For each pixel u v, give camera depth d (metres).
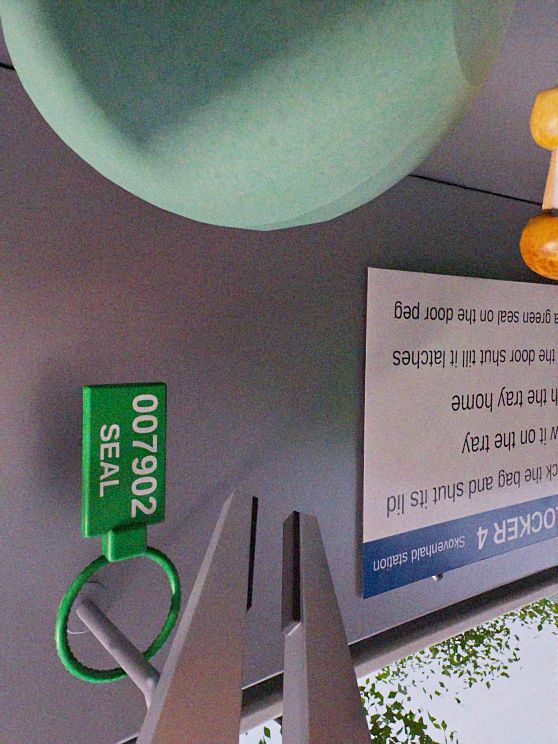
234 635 0.136
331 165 0.077
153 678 0.161
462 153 0.257
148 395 0.176
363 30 0.066
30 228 0.186
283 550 0.169
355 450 0.273
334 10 0.064
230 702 0.126
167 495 0.217
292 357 0.249
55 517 0.194
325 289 0.258
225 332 0.229
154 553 0.180
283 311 0.245
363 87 0.069
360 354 0.272
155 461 0.178
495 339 0.329
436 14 0.067
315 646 0.144
